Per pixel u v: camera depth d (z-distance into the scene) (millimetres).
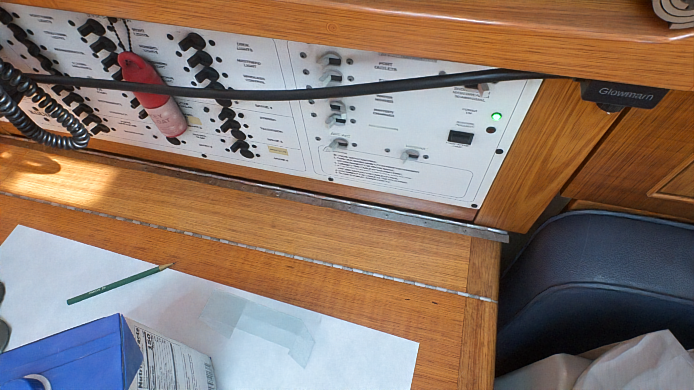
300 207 530
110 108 475
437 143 385
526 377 443
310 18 234
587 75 222
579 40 206
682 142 314
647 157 336
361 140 410
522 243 572
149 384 283
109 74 419
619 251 375
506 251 653
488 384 412
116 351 262
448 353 428
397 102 351
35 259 506
